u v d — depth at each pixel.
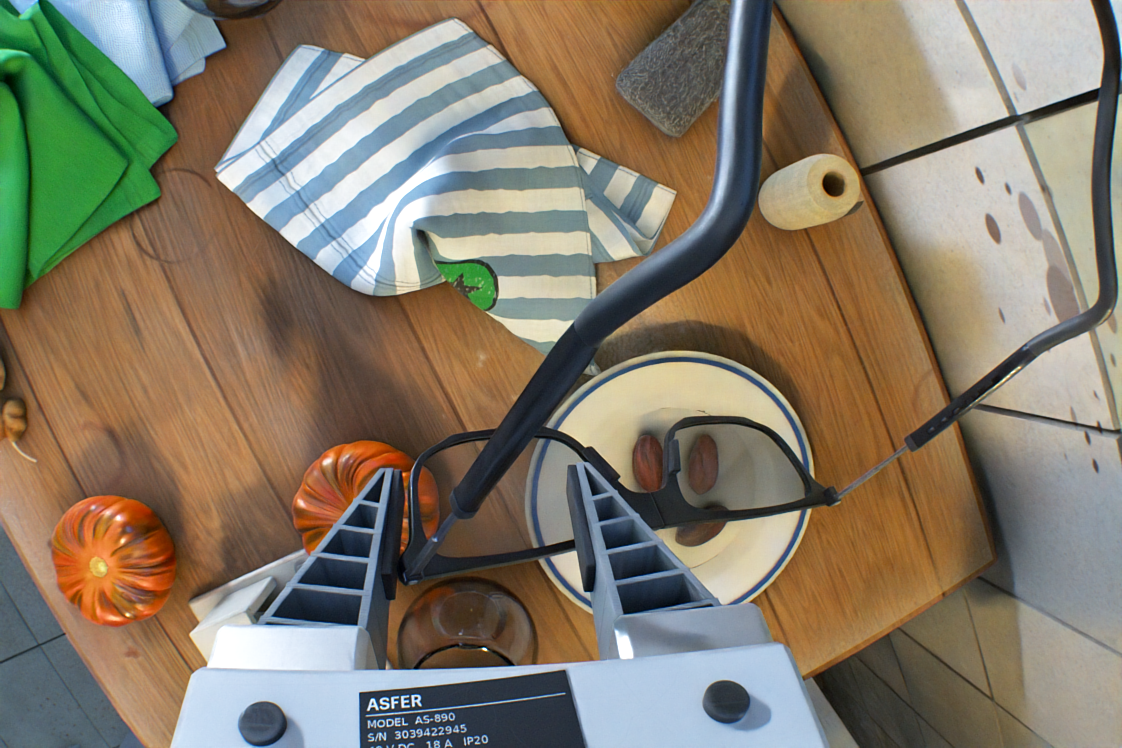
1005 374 0.155
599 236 0.434
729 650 0.089
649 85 0.415
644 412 0.455
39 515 0.424
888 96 0.405
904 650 0.841
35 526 0.424
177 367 0.427
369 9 0.419
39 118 0.370
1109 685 0.414
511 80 0.430
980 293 0.413
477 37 0.426
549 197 0.426
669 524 0.171
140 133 0.404
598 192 0.439
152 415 0.427
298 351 0.434
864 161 0.469
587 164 0.439
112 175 0.396
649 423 0.456
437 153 0.425
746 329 0.461
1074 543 0.411
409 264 0.395
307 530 0.399
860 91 0.430
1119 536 0.361
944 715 0.785
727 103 0.063
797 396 0.469
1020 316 0.383
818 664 0.490
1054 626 0.469
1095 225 0.131
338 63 0.418
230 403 0.432
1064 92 0.272
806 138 0.455
